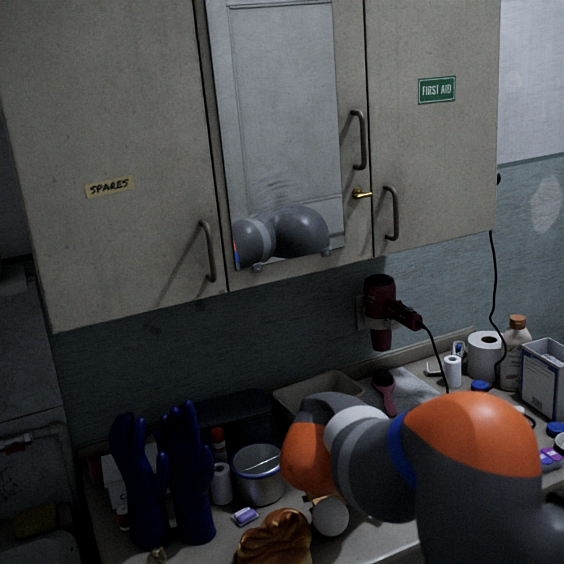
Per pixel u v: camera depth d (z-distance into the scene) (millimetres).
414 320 1500
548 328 2063
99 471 1415
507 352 1618
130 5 942
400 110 1179
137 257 1049
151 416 1562
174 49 984
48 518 1419
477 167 1288
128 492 1223
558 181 1906
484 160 1291
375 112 1158
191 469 1199
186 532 1232
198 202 1067
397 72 1155
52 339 1410
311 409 1068
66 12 910
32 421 1433
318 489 1016
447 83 1204
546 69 1775
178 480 1210
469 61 1212
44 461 1470
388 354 1804
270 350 1651
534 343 1583
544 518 681
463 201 1297
